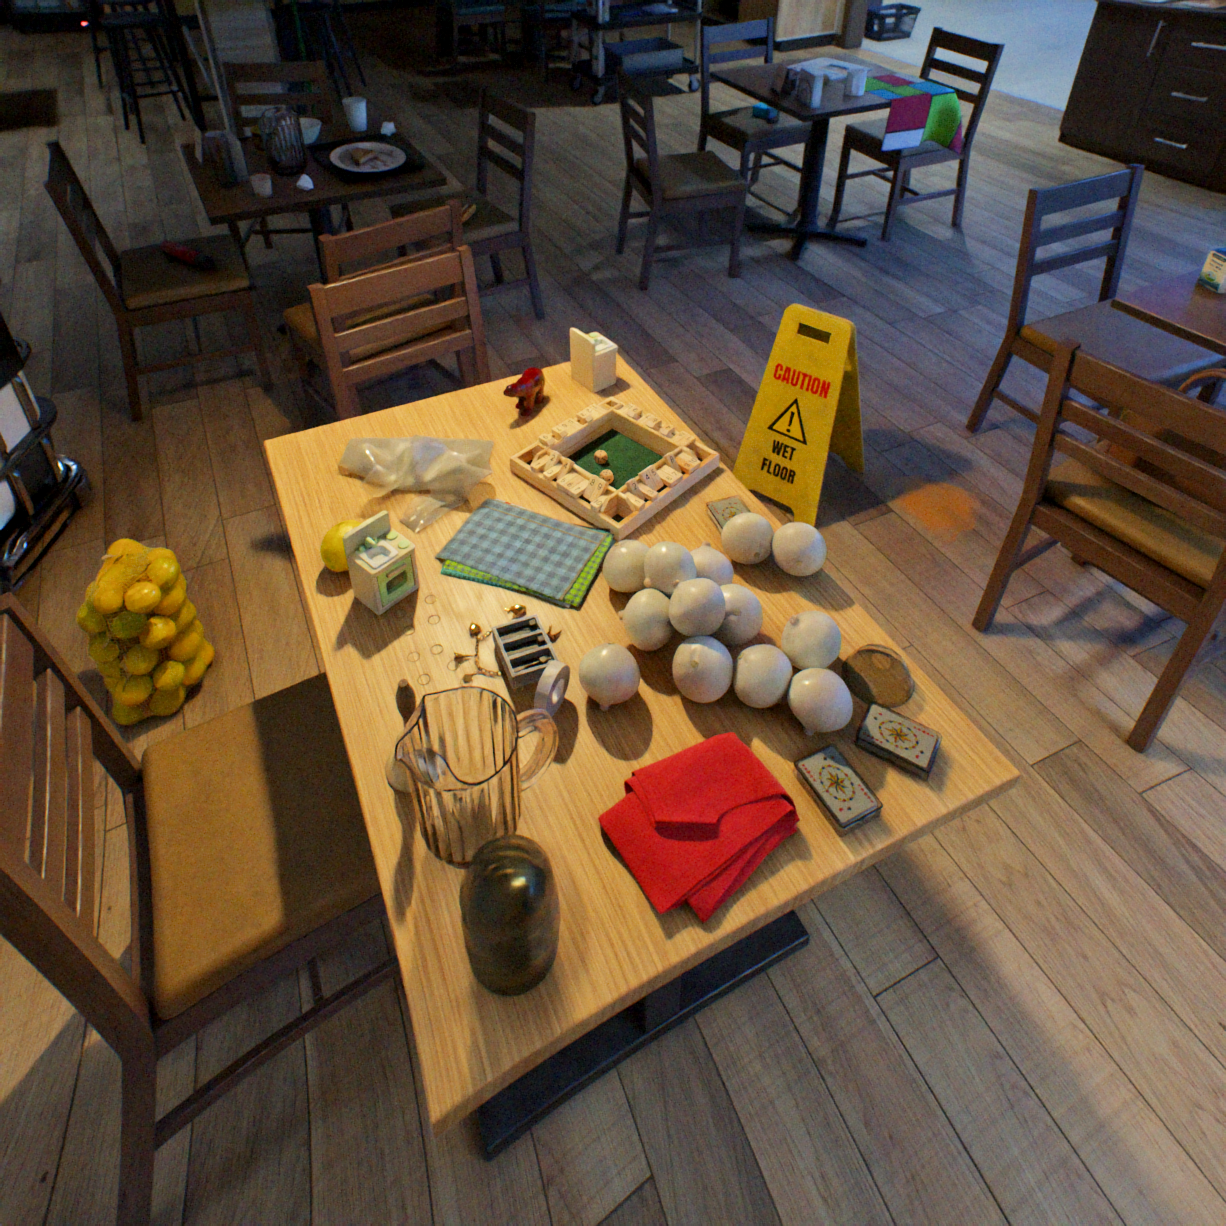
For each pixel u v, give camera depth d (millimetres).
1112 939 1785
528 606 1448
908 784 1194
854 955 1735
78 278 4115
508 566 1507
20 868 1078
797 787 1189
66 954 1149
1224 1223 1551
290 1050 1634
